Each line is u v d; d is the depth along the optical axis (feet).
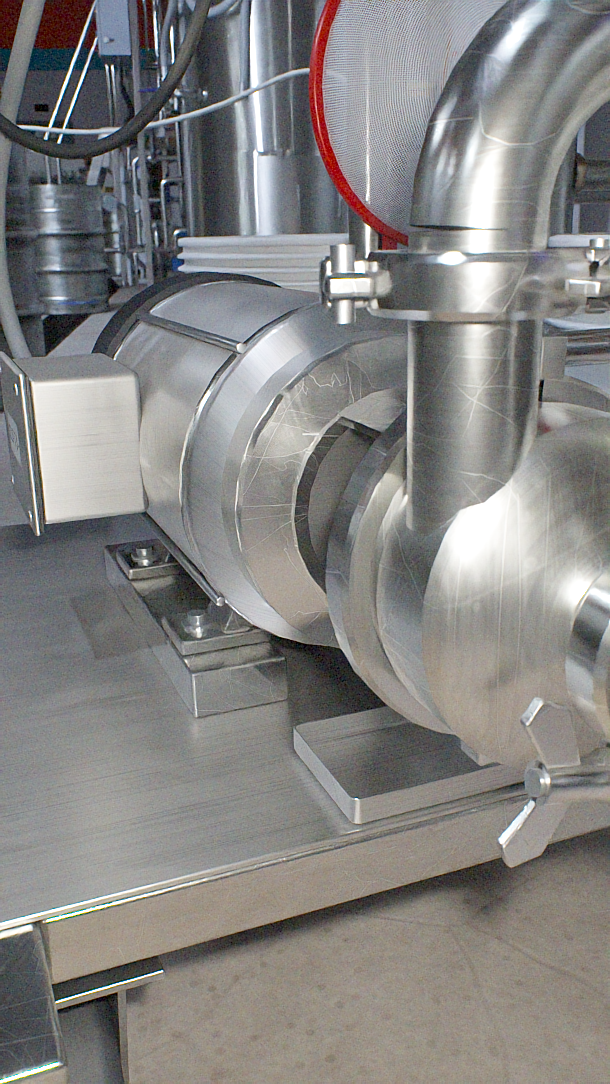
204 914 1.202
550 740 0.864
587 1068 1.550
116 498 1.694
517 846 0.884
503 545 0.921
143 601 1.833
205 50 18.337
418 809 1.301
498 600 0.932
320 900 1.264
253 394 1.373
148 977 1.197
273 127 18.222
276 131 18.238
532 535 0.926
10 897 1.146
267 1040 1.616
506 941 1.827
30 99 52.674
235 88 18.198
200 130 18.932
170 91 2.033
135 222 21.930
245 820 1.285
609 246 0.929
